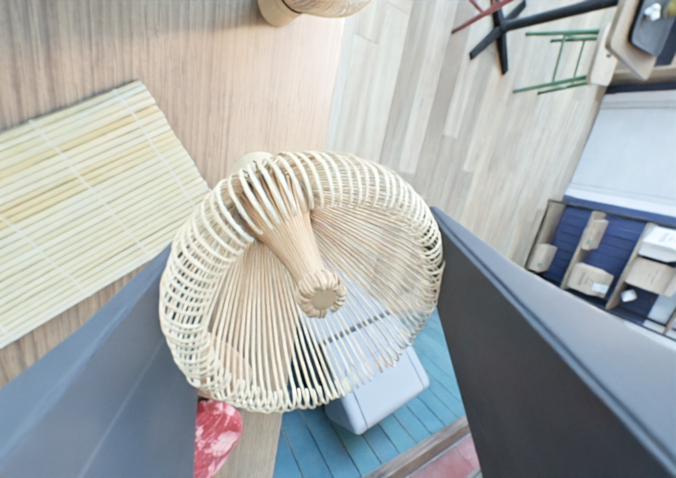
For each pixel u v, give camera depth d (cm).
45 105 18.4
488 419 5.6
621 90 280.1
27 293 20.4
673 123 253.6
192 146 23.5
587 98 274.5
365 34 136.5
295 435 112.2
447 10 156.6
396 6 140.1
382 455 110.8
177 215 23.7
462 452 126.5
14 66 17.2
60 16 17.5
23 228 19.3
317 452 107.4
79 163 19.5
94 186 20.4
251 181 10.4
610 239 287.3
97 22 18.4
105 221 21.3
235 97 24.0
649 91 264.3
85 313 23.4
